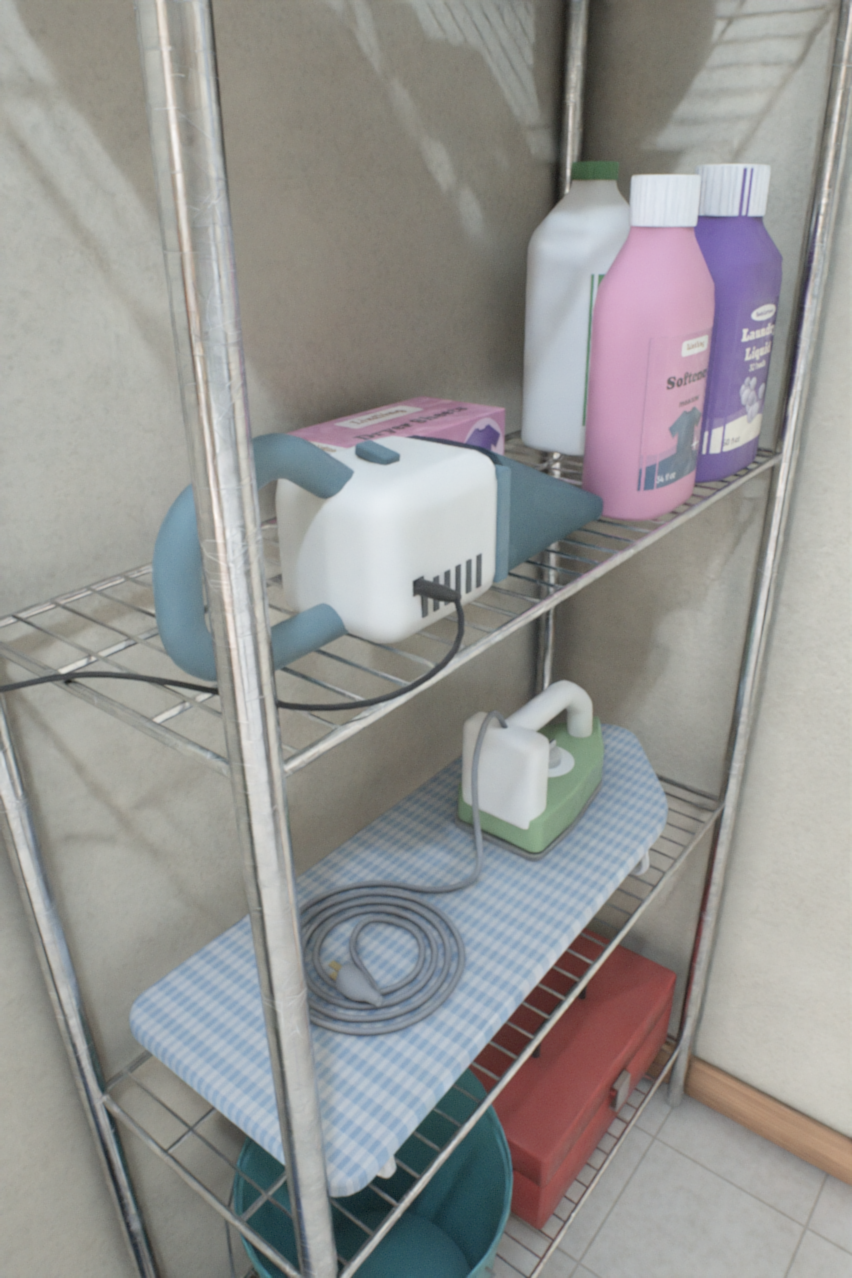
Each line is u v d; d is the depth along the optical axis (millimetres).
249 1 622
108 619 673
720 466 821
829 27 798
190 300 311
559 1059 1146
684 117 903
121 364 624
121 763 719
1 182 526
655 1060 1416
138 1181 872
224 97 629
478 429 775
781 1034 1254
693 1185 1270
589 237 824
